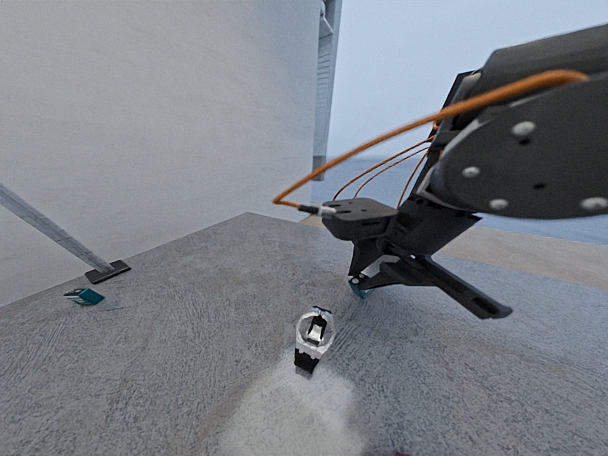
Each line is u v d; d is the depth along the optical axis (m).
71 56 0.421
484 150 0.063
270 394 0.169
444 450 0.137
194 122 0.702
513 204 0.062
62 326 0.240
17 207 0.233
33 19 0.369
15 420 0.155
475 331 0.227
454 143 0.093
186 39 0.590
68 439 0.144
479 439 0.142
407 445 0.139
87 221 0.545
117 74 0.491
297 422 0.152
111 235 0.607
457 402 0.163
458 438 0.142
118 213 0.602
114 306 0.271
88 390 0.174
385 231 0.114
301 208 0.105
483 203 0.067
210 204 0.903
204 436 0.145
